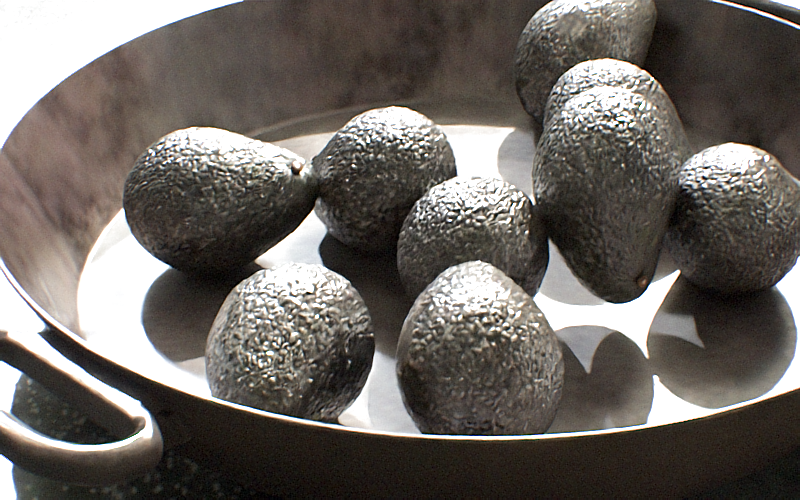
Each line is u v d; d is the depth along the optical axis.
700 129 1.007
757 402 0.662
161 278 0.877
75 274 0.874
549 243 0.901
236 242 0.850
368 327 0.742
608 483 0.683
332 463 0.677
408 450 0.654
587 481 0.678
